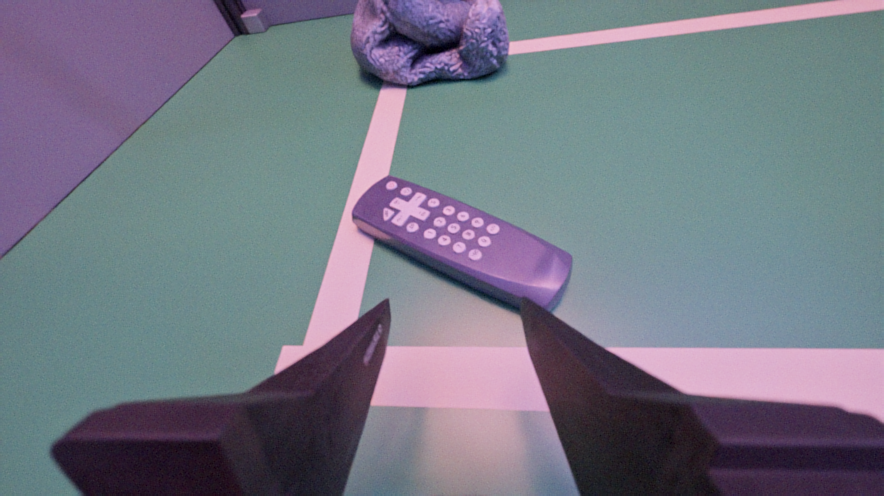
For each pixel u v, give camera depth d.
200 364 0.189
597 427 0.072
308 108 0.356
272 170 0.295
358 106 0.343
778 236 0.184
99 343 0.208
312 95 0.373
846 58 0.271
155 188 0.306
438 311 0.187
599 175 0.232
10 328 0.227
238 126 0.355
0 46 0.279
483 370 0.164
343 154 0.294
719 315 0.163
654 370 0.152
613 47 0.338
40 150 0.302
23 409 0.188
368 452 0.150
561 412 0.090
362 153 0.290
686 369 0.151
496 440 0.145
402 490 0.139
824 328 0.153
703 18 0.346
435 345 0.175
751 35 0.313
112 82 0.362
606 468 0.070
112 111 0.361
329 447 0.078
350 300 0.200
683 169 0.224
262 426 0.055
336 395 0.080
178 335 0.203
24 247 0.281
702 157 0.228
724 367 0.149
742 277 0.173
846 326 0.152
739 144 0.231
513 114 0.293
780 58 0.284
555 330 0.094
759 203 0.199
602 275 0.185
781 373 0.144
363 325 0.101
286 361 0.182
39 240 0.283
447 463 0.143
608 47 0.340
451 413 0.154
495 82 0.331
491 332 0.175
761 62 0.285
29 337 0.220
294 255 0.229
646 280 0.180
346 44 0.451
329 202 0.258
